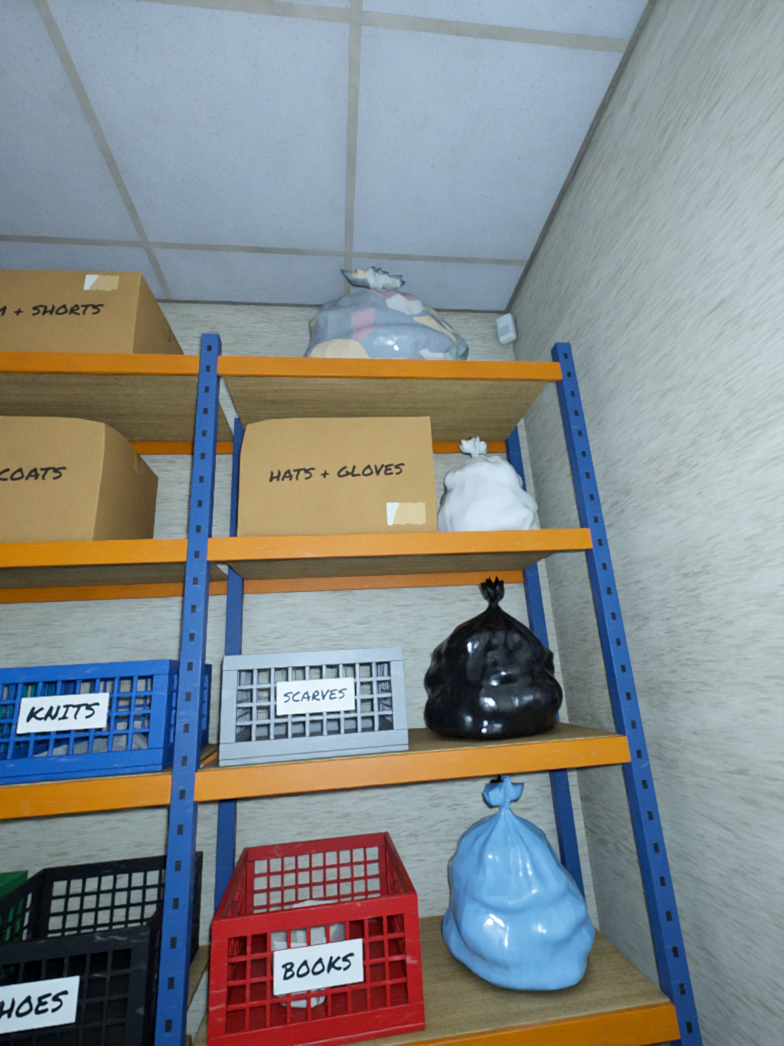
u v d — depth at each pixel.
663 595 1.039
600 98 1.189
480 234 1.541
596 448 1.288
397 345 1.310
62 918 1.199
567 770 1.433
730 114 0.842
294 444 1.174
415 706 1.437
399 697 1.023
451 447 1.664
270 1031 0.833
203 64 1.078
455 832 1.352
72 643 1.381
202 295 1.716
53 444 1.106
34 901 1.132
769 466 0.782
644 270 1.079
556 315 1.496
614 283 1.192
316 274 1.658
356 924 1.219
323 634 1.467
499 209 1.461
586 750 1.005
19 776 0.900
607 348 1.227
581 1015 0.881
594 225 1.275
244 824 1.300
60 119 1.163
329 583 1.482
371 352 1.307
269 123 1.200
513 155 1.309
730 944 0.880
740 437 0.836
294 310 1.791
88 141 1.213
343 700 1.003
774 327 0.768
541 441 1.621
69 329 1.186
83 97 1.121
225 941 0.859
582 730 1.130
